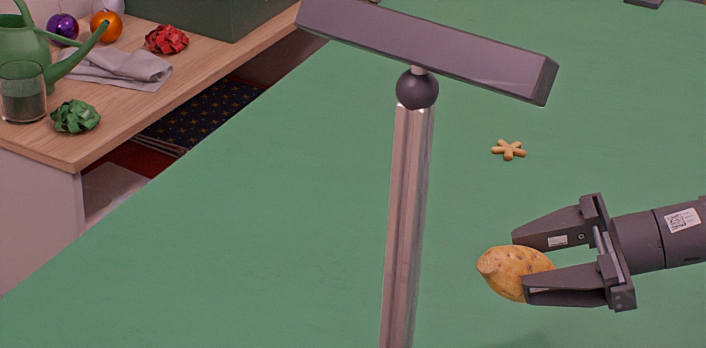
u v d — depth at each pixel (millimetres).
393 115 1544
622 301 991
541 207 1361
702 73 1695
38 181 1960
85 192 2298
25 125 1971
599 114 1570
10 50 1999
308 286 1209
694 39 1800
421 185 745
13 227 2057
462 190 1387
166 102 2065
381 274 1233
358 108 1557
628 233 1026
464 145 1481
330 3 710
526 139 1502
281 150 1452
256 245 1270
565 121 1549
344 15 704
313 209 1337
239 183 1380
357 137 1488
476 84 666
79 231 1969
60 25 2205
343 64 1673
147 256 1244
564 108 1581
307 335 1140
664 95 1628
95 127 1974
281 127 1503
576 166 1447
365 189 1380
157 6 2336
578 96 1614
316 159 1436
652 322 1180
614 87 1643
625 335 1160
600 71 1687
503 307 1192
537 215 1345
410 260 764
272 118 1524
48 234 2014
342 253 1264
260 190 1368
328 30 708
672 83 1662
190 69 2181
